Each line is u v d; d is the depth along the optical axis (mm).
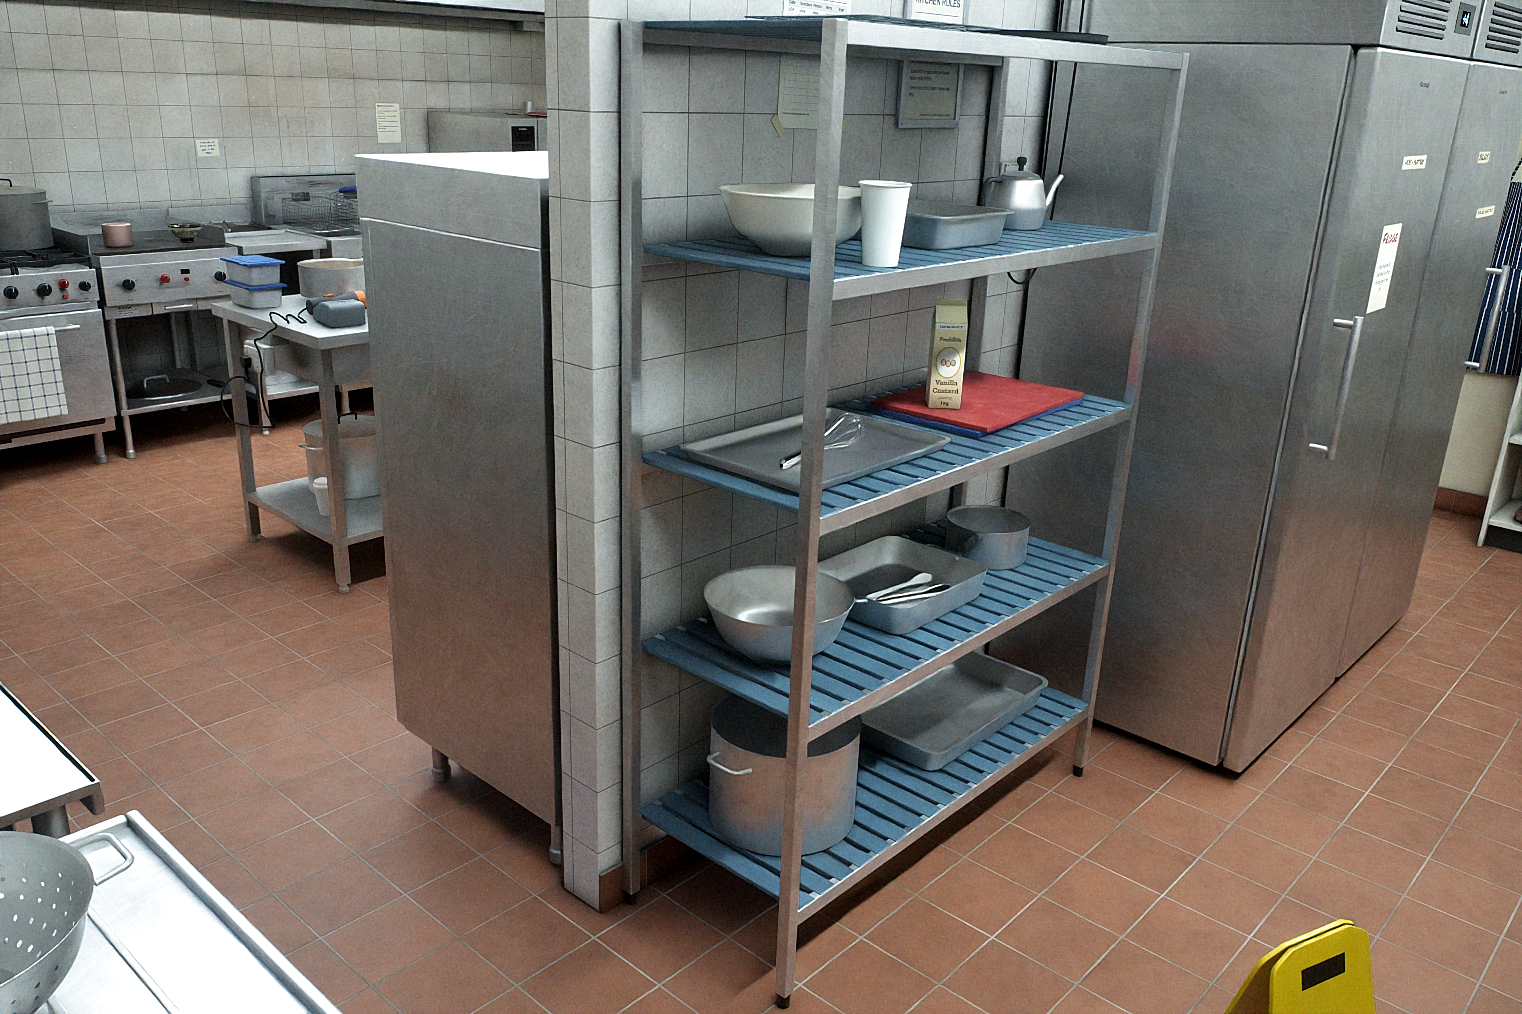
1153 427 3095
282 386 5971
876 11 2535
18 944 1157
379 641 3797
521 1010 2323
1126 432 2869
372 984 2375
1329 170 2689
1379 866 2860
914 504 3136
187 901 1225
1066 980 2455
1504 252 4990
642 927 2562
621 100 2081
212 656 3661
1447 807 3112
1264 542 2978
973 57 2778
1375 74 2576
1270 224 2788
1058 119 3081
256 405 6368
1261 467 2929
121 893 1233
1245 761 3156
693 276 2332
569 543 2372
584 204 2115
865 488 2194
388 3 6430
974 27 2165
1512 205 4939
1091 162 3047
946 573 2808
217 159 6094
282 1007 1092
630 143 2090
